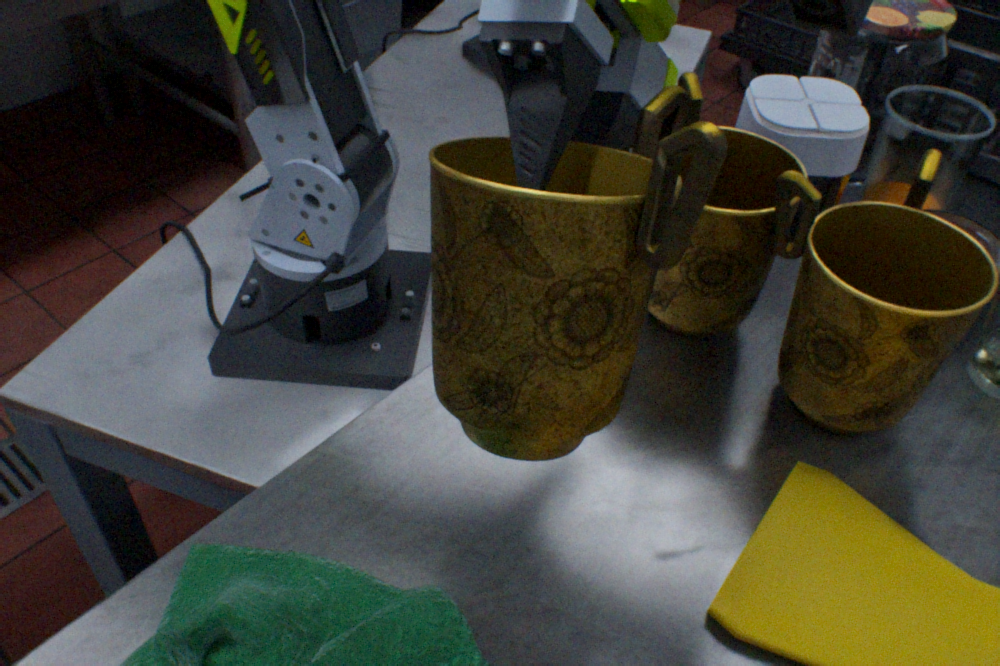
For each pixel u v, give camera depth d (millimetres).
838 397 455
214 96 2518
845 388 448
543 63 331
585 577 416
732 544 434
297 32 478
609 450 476
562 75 316
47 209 2068
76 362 608
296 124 507
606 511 445
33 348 1721
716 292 498
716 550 431
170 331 636
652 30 354
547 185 359
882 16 610
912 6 627
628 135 379
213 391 593
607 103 365
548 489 454
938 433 495
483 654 385
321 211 538
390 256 690
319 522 433
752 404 506
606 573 418
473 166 344
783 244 457
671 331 547
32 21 1470
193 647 369
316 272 565
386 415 488
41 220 2035
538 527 436
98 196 2119
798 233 449
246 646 377
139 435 562
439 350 322
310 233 554
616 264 287
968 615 396
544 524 438
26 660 374
